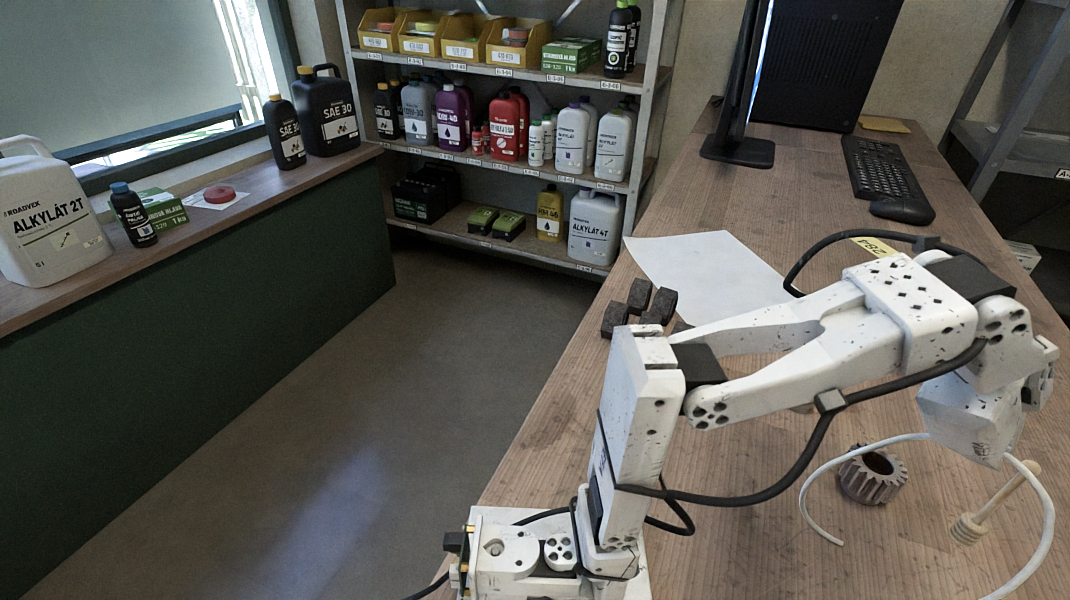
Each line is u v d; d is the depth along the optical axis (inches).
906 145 55.16
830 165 49.18
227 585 49.76
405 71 88.21
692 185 43.91
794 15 53.51
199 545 52.91
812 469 20.15
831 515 18.52
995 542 17.87
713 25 67.30
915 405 23.20
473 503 57.85
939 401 10.83
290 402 69.42
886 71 62.76
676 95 73.66
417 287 93.24
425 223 88.43
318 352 77.90
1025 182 63.21
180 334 56.68
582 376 24.07
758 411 9.56
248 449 62.91
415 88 75.35
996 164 50.26
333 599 49.02
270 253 65.43
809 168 48.30
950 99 61.78
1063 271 60.29
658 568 16.74
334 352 78.02
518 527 14.35
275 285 67.49
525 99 73.89
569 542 14.15
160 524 54.64
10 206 41.36
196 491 57.98
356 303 84.31
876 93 64.33
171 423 58.36
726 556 17.15
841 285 10.20
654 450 9.97
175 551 52.32
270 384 71.02
